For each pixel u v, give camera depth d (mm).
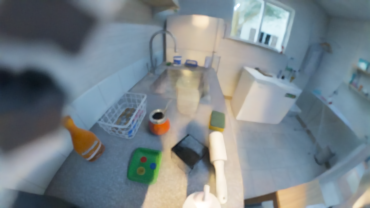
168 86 1088
